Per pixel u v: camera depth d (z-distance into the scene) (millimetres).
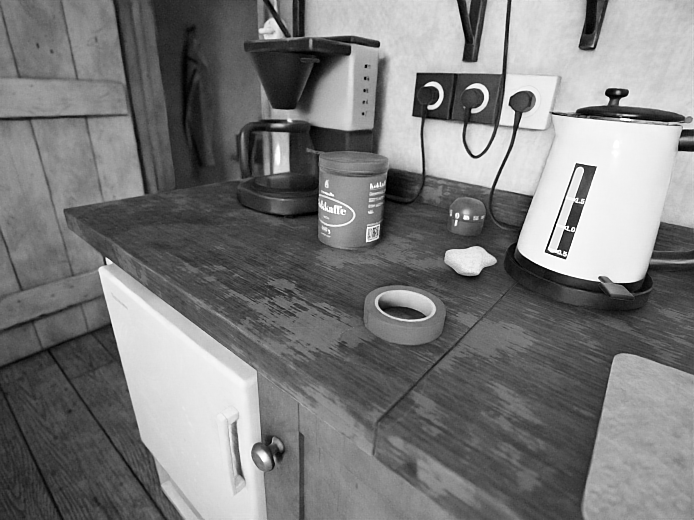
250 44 683
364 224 568
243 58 2764
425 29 746
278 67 630
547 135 663
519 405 304
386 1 781
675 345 389
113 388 1494
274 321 396
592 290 450
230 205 759
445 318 417
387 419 285
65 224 1590
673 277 545
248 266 511
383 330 372
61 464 1187
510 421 288
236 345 394
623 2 548
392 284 484
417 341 369
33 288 1562
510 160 715
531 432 279
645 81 558
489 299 460
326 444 378
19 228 1469
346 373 329
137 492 1121
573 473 250
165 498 1109
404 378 327
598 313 442
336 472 396
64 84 1435
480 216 648
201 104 2544
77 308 1724
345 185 541
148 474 1175
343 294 454
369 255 564
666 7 520
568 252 450
